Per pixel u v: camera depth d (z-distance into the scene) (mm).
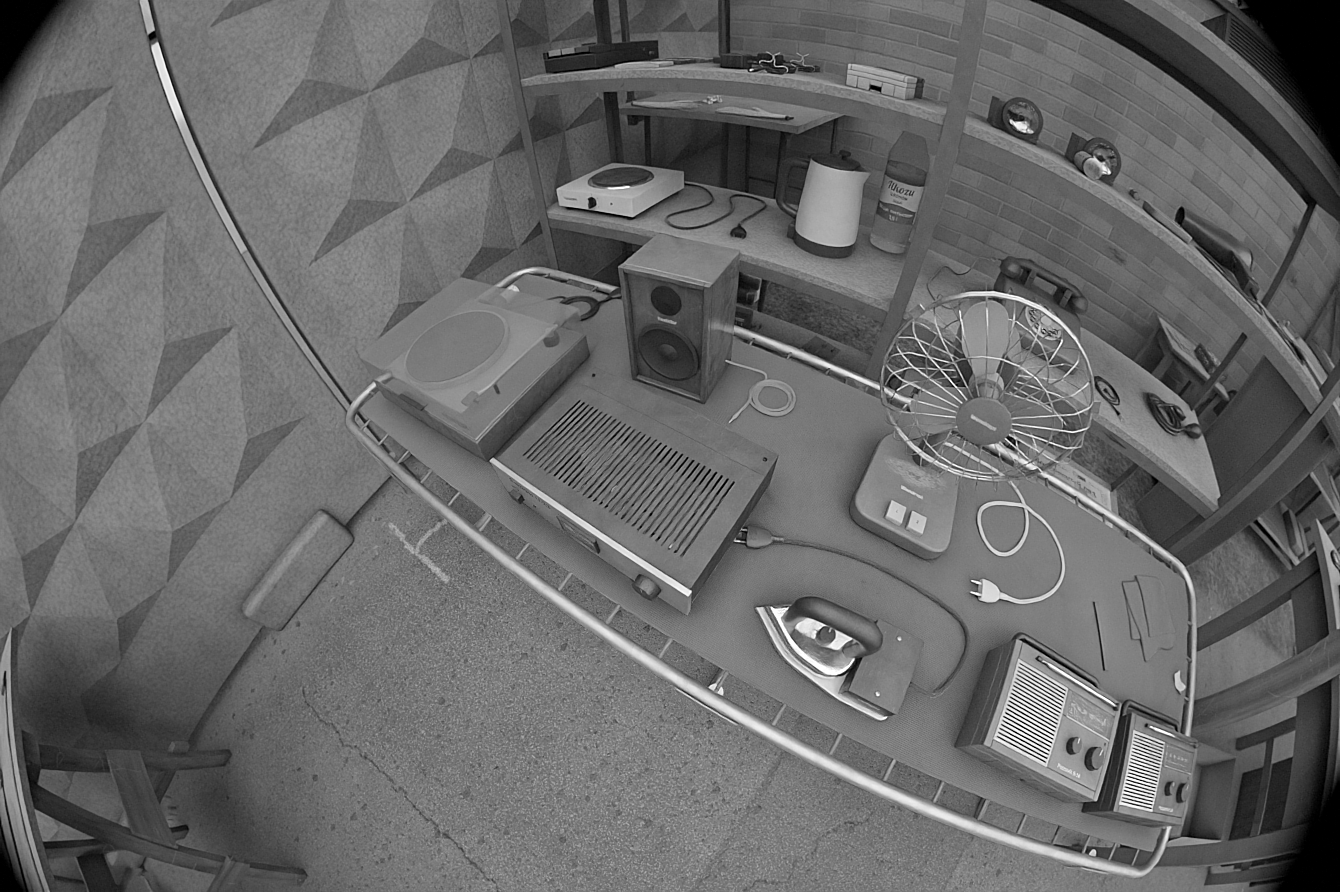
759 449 590
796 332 1234
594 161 1254
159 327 445
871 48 1104
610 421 635
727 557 593
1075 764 297
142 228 339
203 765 590
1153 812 200
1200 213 560
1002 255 1425
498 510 659
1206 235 269
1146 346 1069
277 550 901
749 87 533
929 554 543
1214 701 254
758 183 1930
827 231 745
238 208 505
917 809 372
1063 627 463
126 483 467
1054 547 541
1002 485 620
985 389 349
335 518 1054
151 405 490
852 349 1183
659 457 592
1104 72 537
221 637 775
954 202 1411
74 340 285
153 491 530
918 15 875
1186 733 277
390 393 763
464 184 941
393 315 947
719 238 850
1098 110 673
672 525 532
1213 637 372
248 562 823
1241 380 717
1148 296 986
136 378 438
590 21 880
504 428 704
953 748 405
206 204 440
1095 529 544
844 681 467
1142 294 1007
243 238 571
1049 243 1225
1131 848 288
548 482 580
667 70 572
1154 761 246
